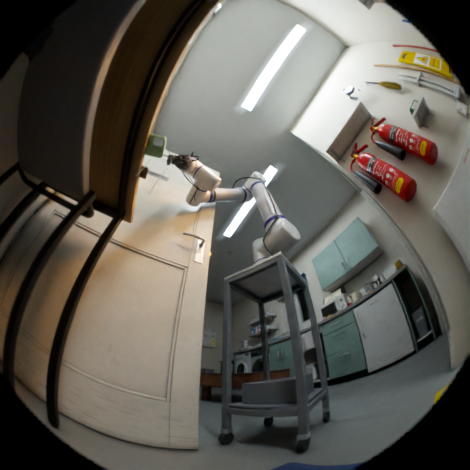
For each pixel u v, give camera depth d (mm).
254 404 412
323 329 1679
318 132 1357
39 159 234
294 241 911
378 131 623
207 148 2177
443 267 245
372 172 653
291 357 1871
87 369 276
